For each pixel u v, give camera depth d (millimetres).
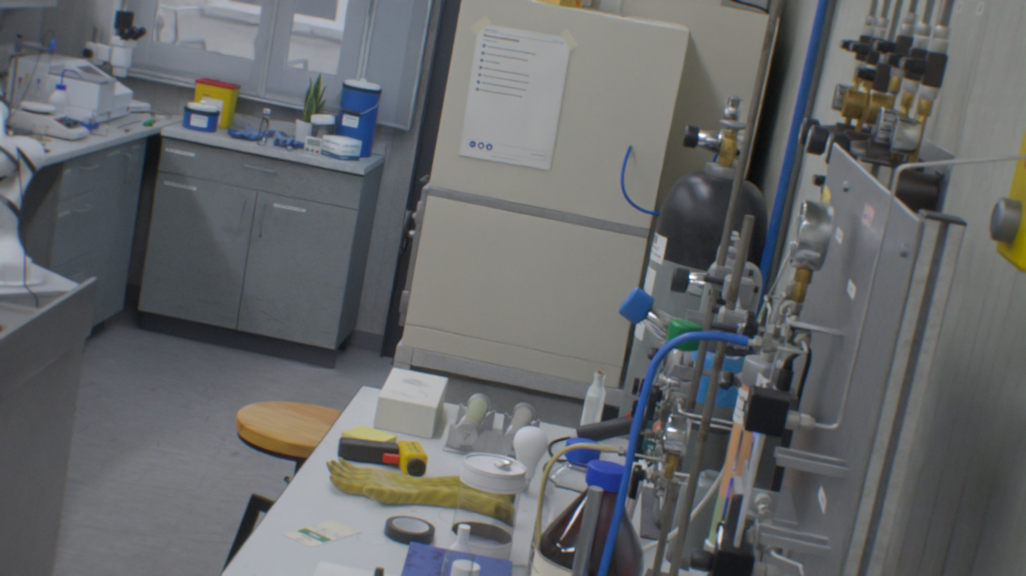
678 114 4095
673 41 3606
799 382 1639
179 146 6928
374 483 2722
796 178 3344
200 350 7004
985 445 1418
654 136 3646
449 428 3065
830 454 1356
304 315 7014
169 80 7306
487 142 3677
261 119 7364
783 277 3271
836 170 1676
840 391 1369
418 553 2310
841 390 1364
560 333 3743
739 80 4068
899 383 1192
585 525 1349
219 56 7287
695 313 2441
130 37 7099
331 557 2438
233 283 7014
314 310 7006
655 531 2817
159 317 7139
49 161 5694
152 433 5818
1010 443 1339
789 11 4411
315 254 6962
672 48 3609
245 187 6938
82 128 6204
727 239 2206
